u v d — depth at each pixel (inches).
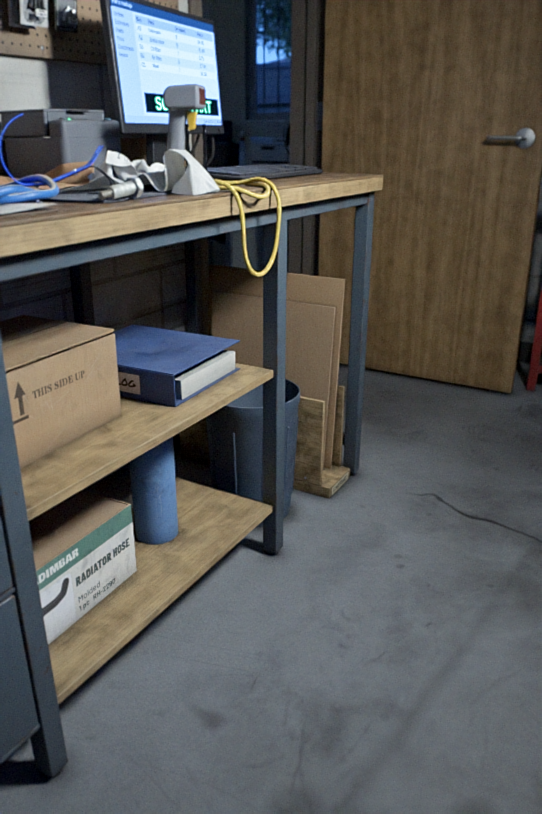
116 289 76.52
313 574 64.99
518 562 66.77
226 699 50.35
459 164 102.07
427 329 113.18
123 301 77.94
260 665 53.68
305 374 80.25
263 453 63.95
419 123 102.98
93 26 64.71
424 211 107.04
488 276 105.40
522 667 53.35
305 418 76.48
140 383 52.73
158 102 64.26
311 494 79.49
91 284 69.83
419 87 101.23
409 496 79.11
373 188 69.41
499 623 58.32
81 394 46.13
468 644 55.90
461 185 102.94
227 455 69.65
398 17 99.36
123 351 56.34
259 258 143.06
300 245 121.95
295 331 79.51
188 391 53.85
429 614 59.50
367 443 92.66
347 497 78.86
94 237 36.52
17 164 57.17
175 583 53.97
